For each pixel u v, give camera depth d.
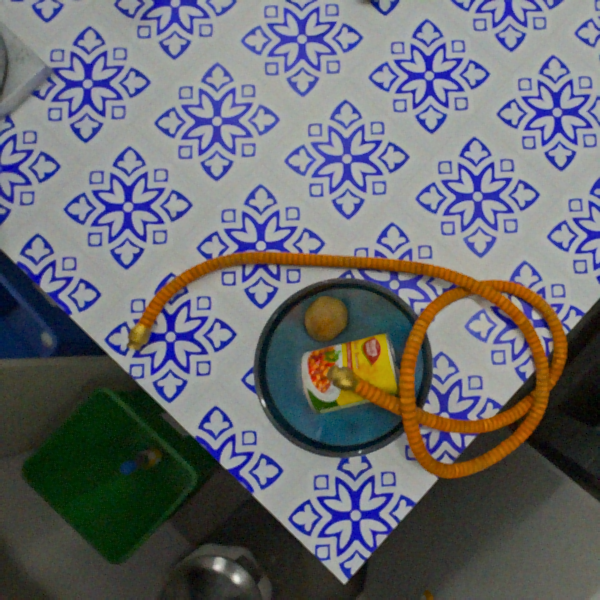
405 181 0.548
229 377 0.521
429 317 0.463
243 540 0.973
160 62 0.557
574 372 0.947
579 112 0.561
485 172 0.551
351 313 0.508
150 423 0.993
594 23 0.573
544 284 0.539
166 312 0.527
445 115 0.557
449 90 0.561
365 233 0.541
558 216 0.548
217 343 0.525
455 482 1.024
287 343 0.497
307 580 1.218
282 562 1.034
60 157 0.543
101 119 0.548
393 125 0.555
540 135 0.557
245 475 0.511
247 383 0.521
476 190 0.549
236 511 1.164
